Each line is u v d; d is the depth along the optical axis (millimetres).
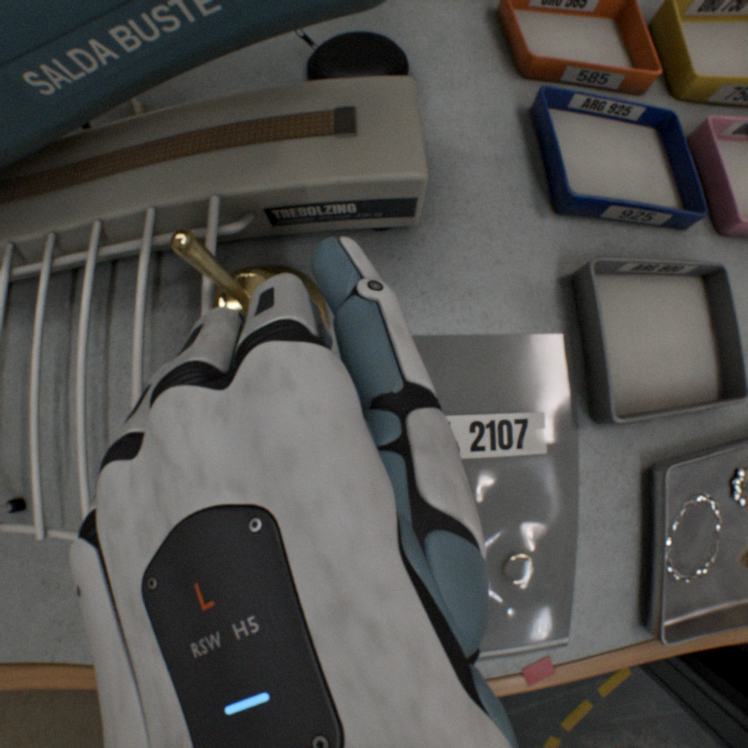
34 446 178
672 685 580
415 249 264
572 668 226
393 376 85
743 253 268
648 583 230
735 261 267
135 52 100
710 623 214
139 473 66
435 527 58
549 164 260
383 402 82
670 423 249
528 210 269
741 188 271
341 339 98
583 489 244
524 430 246
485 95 283
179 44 101
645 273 256
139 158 199
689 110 288
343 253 112
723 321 243
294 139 201
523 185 271
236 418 65
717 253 267
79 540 64
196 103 206
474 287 261
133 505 63
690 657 562
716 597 227
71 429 247
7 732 384
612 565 236
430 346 255
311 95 206
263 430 62
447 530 59
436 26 295
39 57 96
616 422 220
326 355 70
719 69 289
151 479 64
